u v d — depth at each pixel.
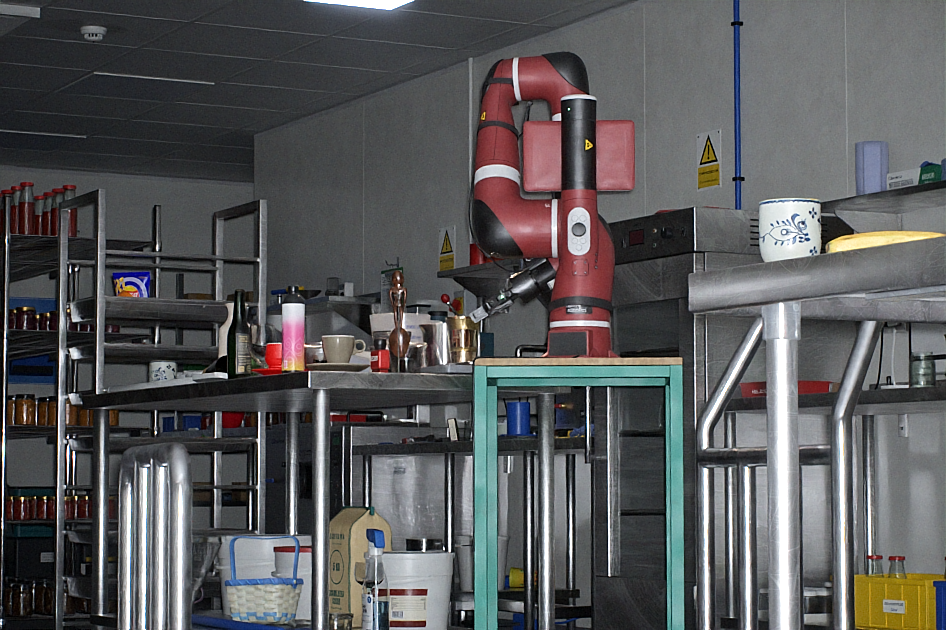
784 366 2.746
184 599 2.974
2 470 7.475
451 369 5.383
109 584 6.710
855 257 2.512
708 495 3.752
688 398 6.986
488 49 9.535
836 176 7.447
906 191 6.691
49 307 13.044
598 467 7.439
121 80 10.220
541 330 9.120
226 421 10.459
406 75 10.136
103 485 6.510
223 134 11.825
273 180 11.583
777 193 7.733
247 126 11.563
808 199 2.757
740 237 7.072
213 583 6.867
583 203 5.097
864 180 7.015
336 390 5.290
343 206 10.825
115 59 9.744
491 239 5.172
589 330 5.039
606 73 8.744
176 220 13.455
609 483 7.384
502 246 5.172
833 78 7.479
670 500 5.280
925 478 7.000
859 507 7.282
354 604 5.848
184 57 9.707
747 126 7.902
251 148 12.318
